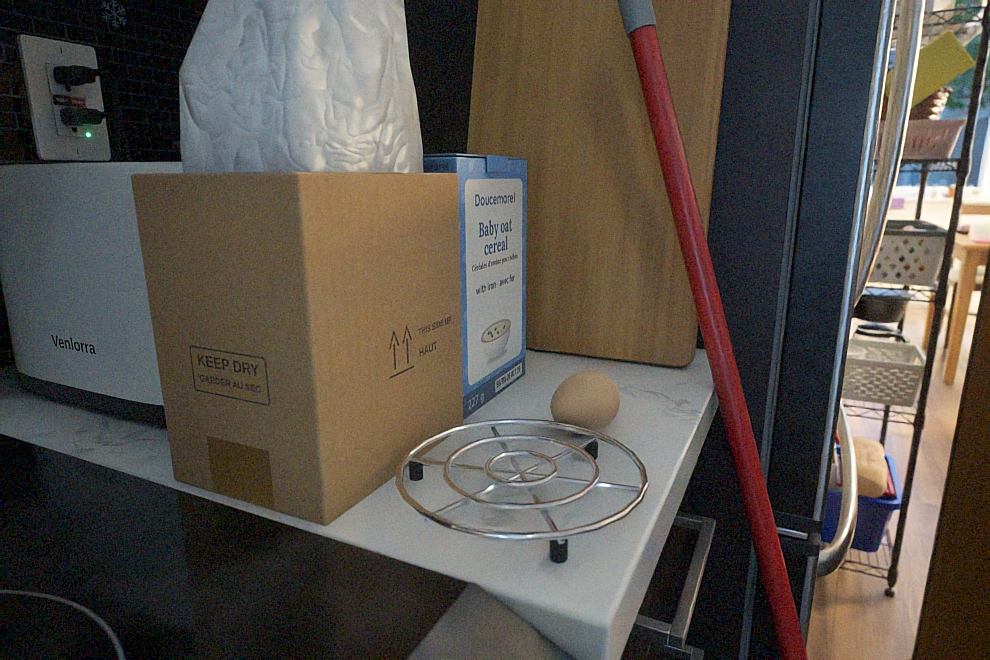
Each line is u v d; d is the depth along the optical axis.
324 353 0.310
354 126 0.327
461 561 0.295
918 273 1.486
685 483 0.429
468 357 0.462
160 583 0.276
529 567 0.291
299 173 0.283
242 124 0.304
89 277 0.443
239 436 0.339
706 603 0.724
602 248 0.611
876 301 1.732
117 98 0.590
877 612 1.583
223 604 0.262
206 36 0.314
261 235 0.299
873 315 1.752
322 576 0.280
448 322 0.419
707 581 0.718
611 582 0.280
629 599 0.288
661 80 0.510
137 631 0.247
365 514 0.337
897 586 1.682
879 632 1.514
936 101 1.519
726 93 0.597
